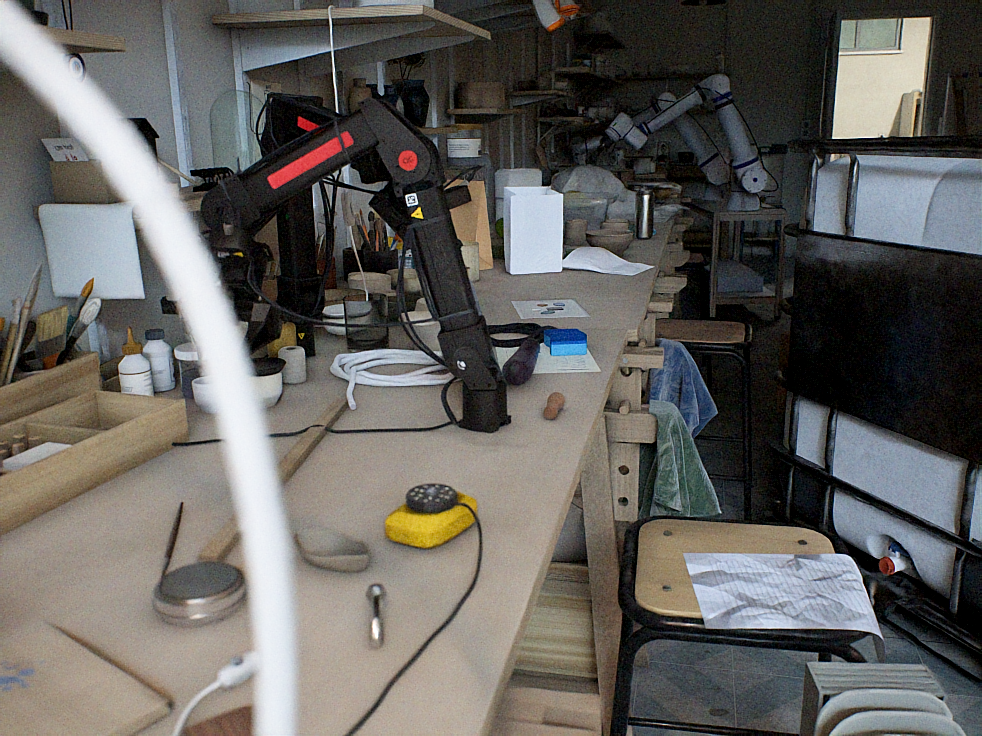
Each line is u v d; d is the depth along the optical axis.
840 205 2.270
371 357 1.593
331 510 0.977
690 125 6.225
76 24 1.411
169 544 0.891
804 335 2.394
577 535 2.333
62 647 0.705
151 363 1.415
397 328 1.847
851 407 2.268
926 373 2.037
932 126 7.843
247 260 1.113
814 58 7.908
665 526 1.486
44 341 1.189
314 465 1.108
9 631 0.752
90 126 0.217
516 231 2.444
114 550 0.893
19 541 0.916
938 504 2.093
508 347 1.666
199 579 0.786
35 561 0.873
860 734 0.970
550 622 1.851
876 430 2.245
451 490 0.910
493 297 2.157
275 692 0.251
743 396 2.720
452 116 3.508
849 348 2.248
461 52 3.627
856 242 2.185
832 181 2.308
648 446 1.830
